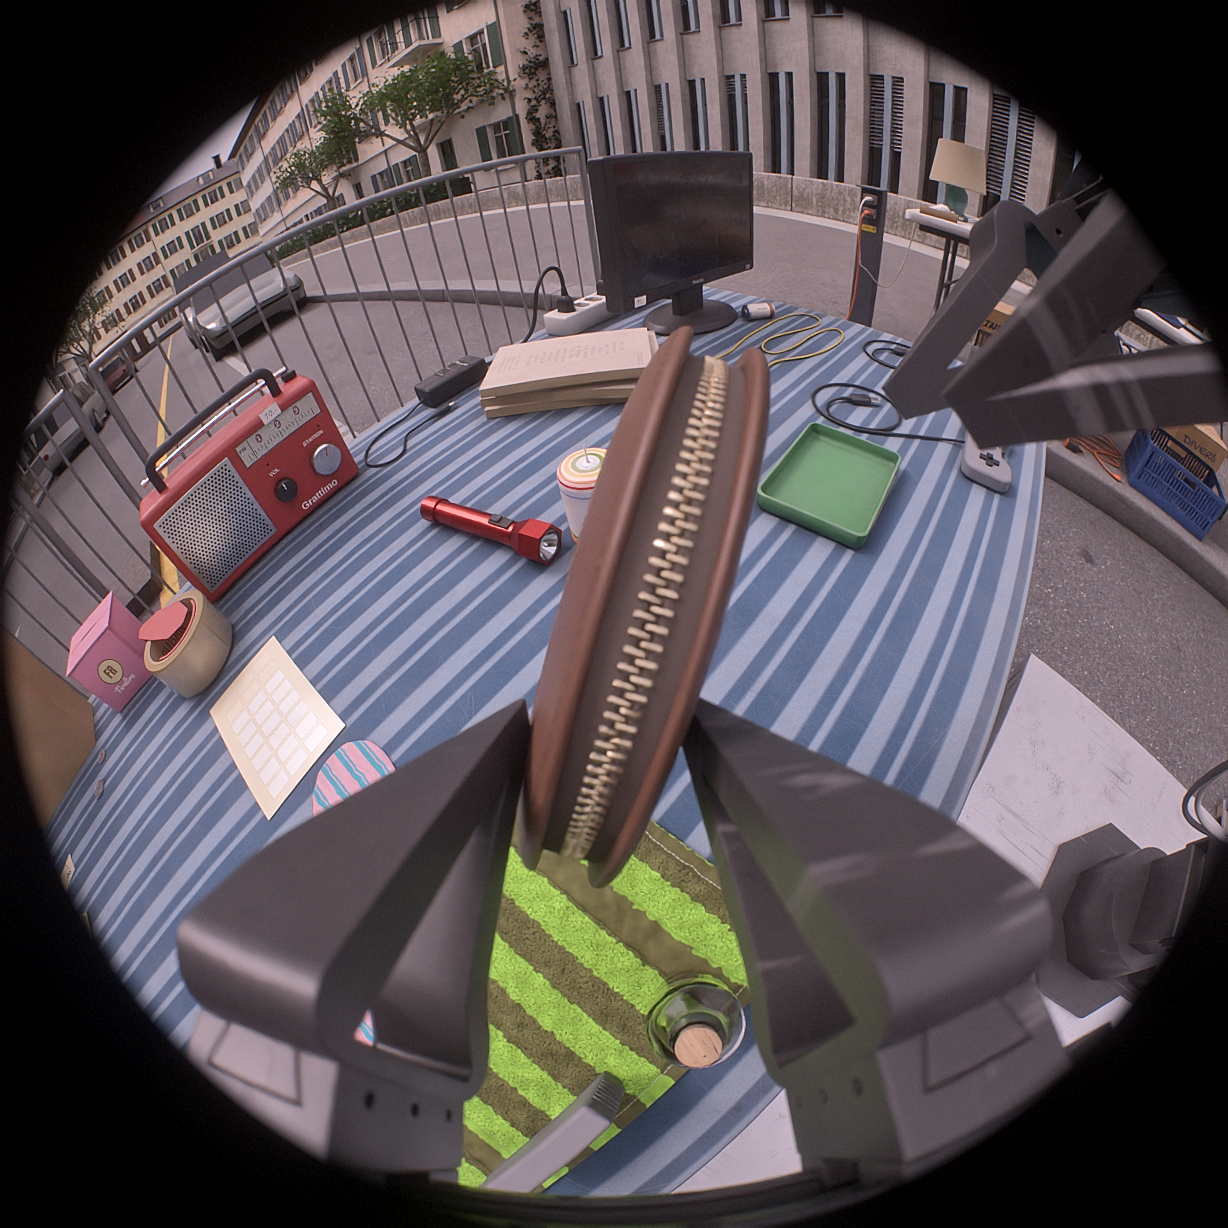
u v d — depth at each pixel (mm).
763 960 57
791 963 57
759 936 60
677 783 271
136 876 220
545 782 70
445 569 392
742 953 64
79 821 242
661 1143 142
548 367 510
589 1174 129
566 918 225
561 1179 126
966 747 258
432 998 52
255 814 266
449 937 60
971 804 380
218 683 341
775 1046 50
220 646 346
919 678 292
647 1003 193
